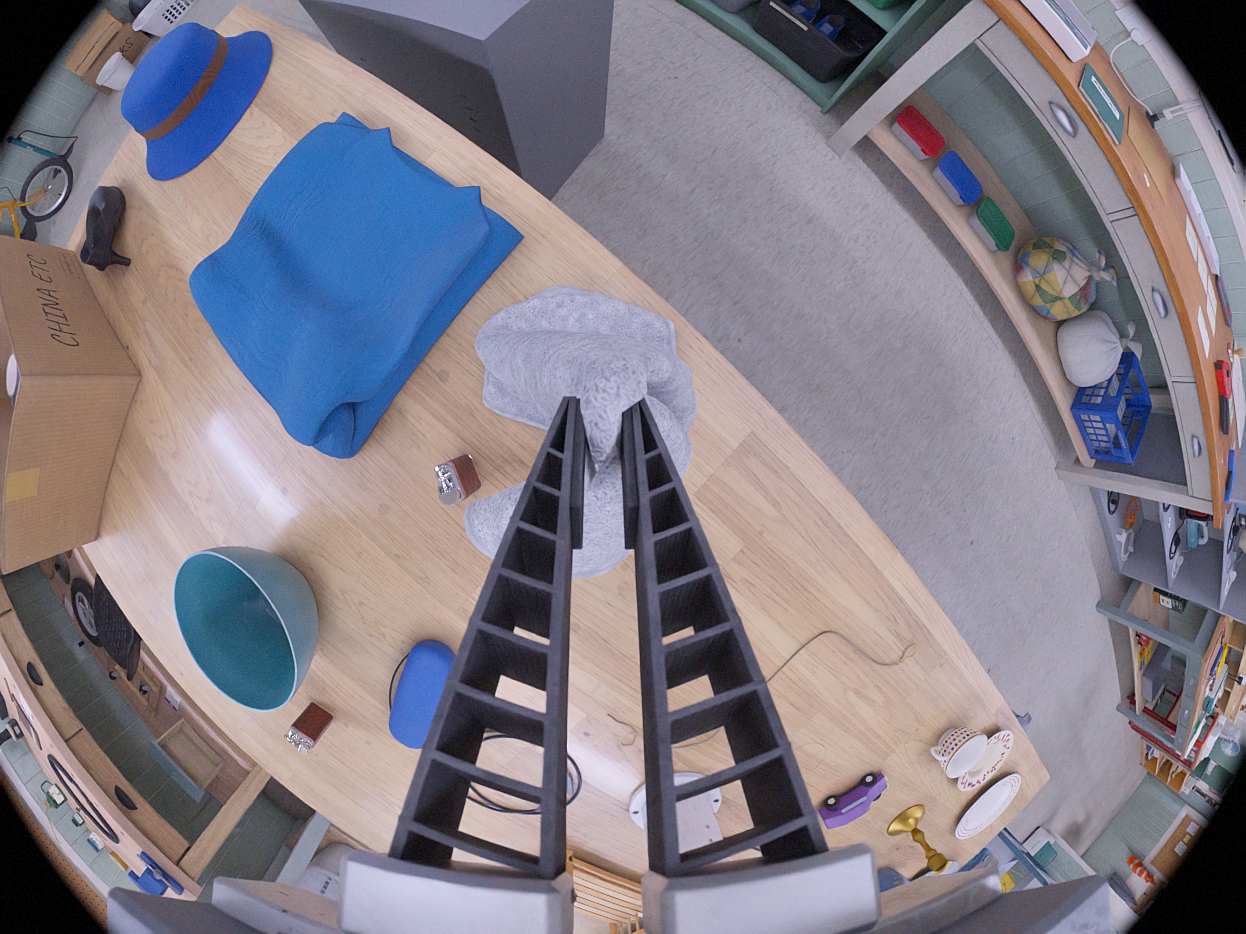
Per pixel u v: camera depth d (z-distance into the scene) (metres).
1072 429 1.261
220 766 1.099
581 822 0.525
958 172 1.049
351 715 0.487
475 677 0.062
